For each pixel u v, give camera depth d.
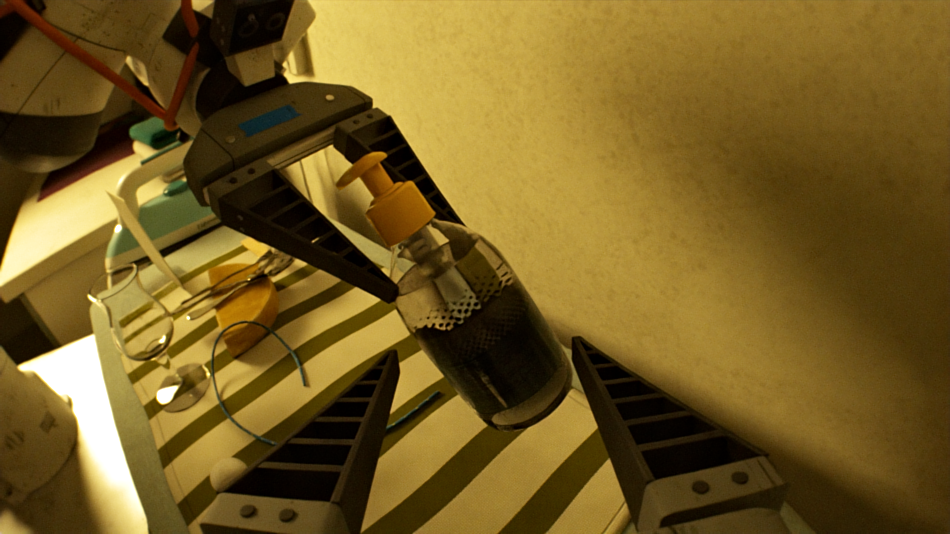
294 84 0.262
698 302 0.361
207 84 0.230
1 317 1.591
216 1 0.184
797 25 0.203
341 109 0.261
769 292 0.306
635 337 0.435
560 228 0.436
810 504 0.354
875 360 0.255
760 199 0.279
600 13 0.292
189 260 0.530
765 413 0.356
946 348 0.206
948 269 0.190
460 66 0.416
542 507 0.260
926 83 0.160
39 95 0.179
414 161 0.260
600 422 0.145
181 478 0.273
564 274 0.464
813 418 0.318
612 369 0.162
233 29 0.192
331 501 0.099
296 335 0.404
